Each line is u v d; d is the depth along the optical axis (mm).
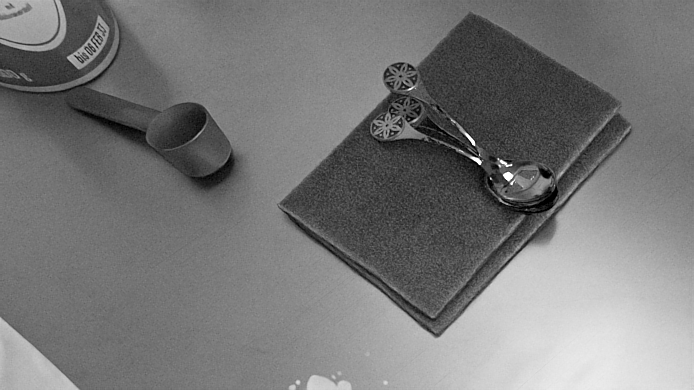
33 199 410
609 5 445
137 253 398
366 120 410
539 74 416
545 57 420
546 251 390
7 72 420
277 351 375
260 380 369
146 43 445
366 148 403
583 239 391
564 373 364
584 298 379
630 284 381
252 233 400
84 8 420
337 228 386
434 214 387
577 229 393
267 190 409
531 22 444
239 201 407
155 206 408
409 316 379
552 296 380
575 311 376
